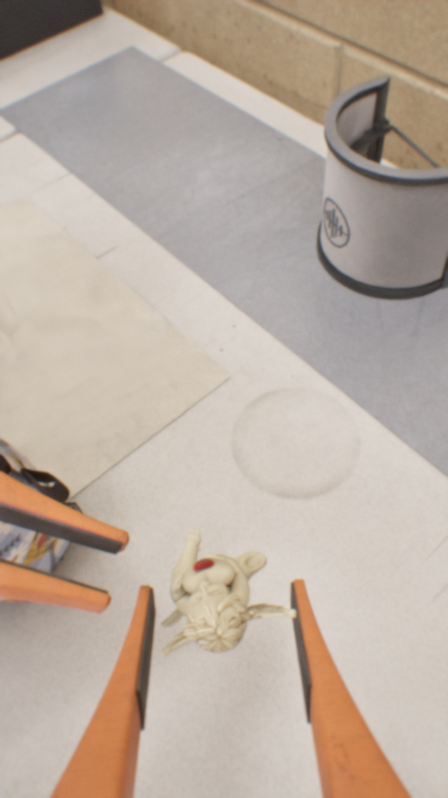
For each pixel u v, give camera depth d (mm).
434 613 356
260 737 327
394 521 389
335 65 675
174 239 547
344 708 170
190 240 545
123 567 384
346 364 458
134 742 171
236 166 600
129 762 162
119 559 387
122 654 190
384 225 438
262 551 383
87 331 493
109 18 792
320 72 696
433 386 442
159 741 329
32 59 746
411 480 404
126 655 190
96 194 592
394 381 446
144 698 186
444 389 440
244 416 440
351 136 489
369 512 393
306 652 189
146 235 555
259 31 732
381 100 474
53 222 572
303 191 572
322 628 356
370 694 335
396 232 440
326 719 167
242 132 630
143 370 468
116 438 435
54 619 369
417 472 406
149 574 380
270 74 760
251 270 519
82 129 653
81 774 155
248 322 489
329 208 471
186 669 348
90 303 511
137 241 551
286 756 321
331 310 488
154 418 443
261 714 333
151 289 516
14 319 507
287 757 321
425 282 482
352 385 447
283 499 402
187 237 547
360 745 160
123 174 605
